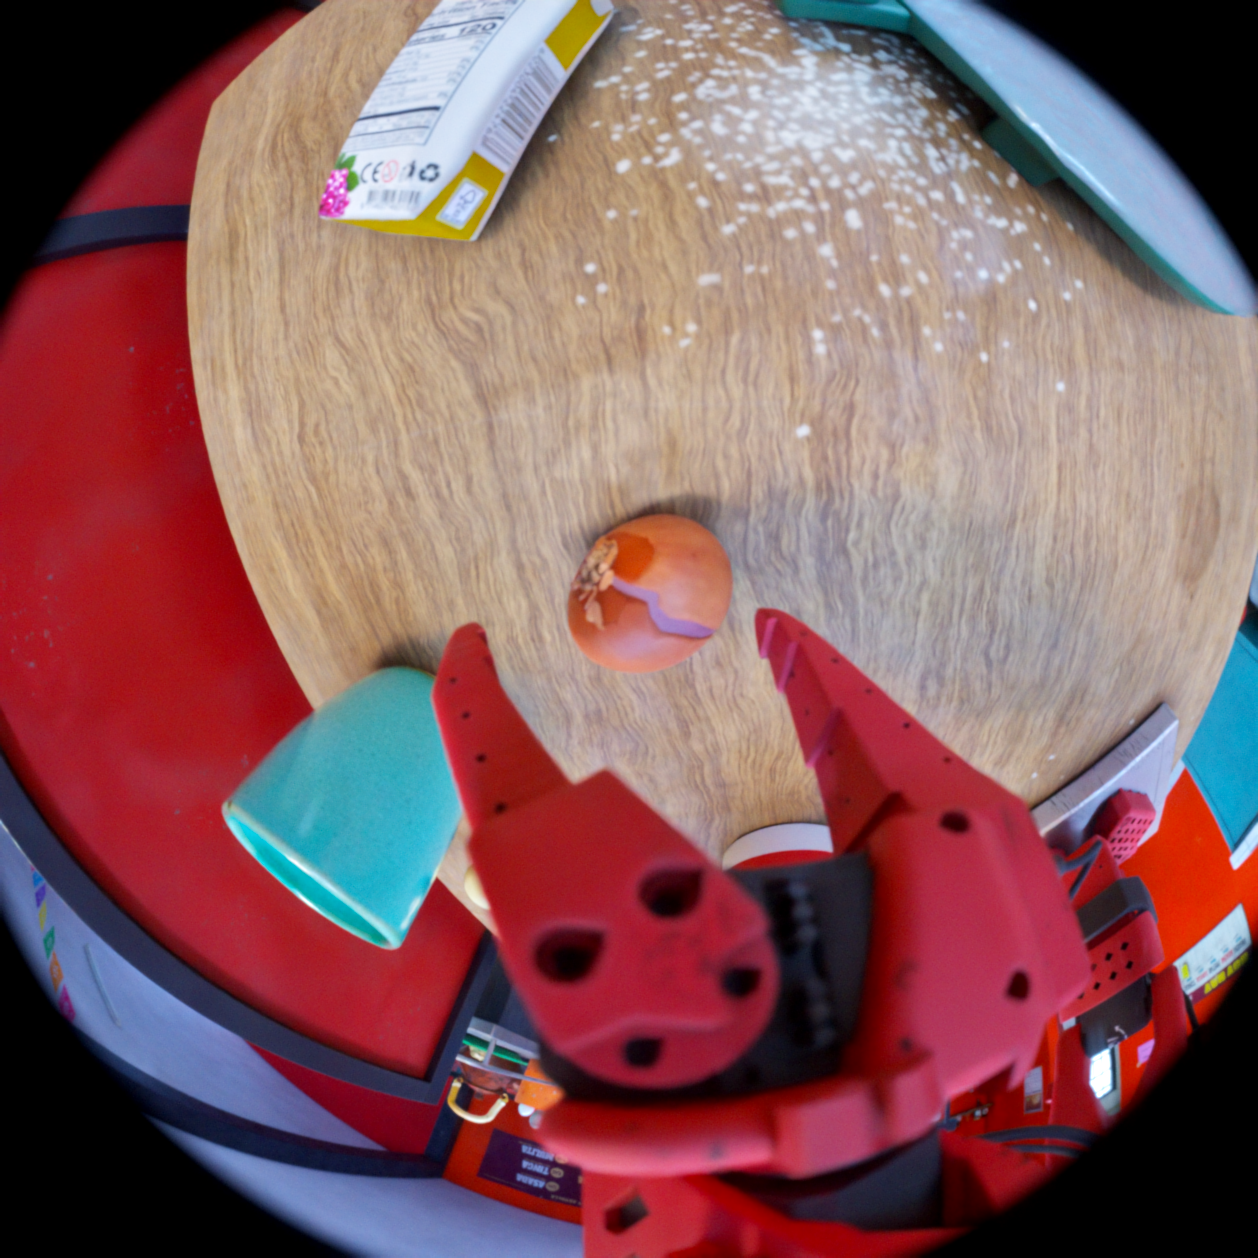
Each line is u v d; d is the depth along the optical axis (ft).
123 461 0.401
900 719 0.216
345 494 0.467
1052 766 0.458
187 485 0.575
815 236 0.261
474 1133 5.862
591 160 0.253
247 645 0.745
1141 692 0.363
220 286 0.330
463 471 0.427
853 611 0.420
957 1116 3.724
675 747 0.552
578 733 0.572
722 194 0.257
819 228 0.256
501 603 0.496
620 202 0.275
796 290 0.291
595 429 0.385
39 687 0.214
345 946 0.800
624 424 0.378
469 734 0.209
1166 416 0.202
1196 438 0.186
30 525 0.191
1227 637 0.254
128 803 0.372
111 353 0.291
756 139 0.219
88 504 0.331
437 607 0.519
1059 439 0.280
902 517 0.365
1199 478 0.205
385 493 0.456
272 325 0.364
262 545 0.540
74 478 0.285
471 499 0.441
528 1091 1.637
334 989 0.698
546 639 0.508
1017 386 0.273
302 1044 0.483
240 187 0.237
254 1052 5.748
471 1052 1.637
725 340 0.326
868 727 0.212
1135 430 0.234
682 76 0.186
